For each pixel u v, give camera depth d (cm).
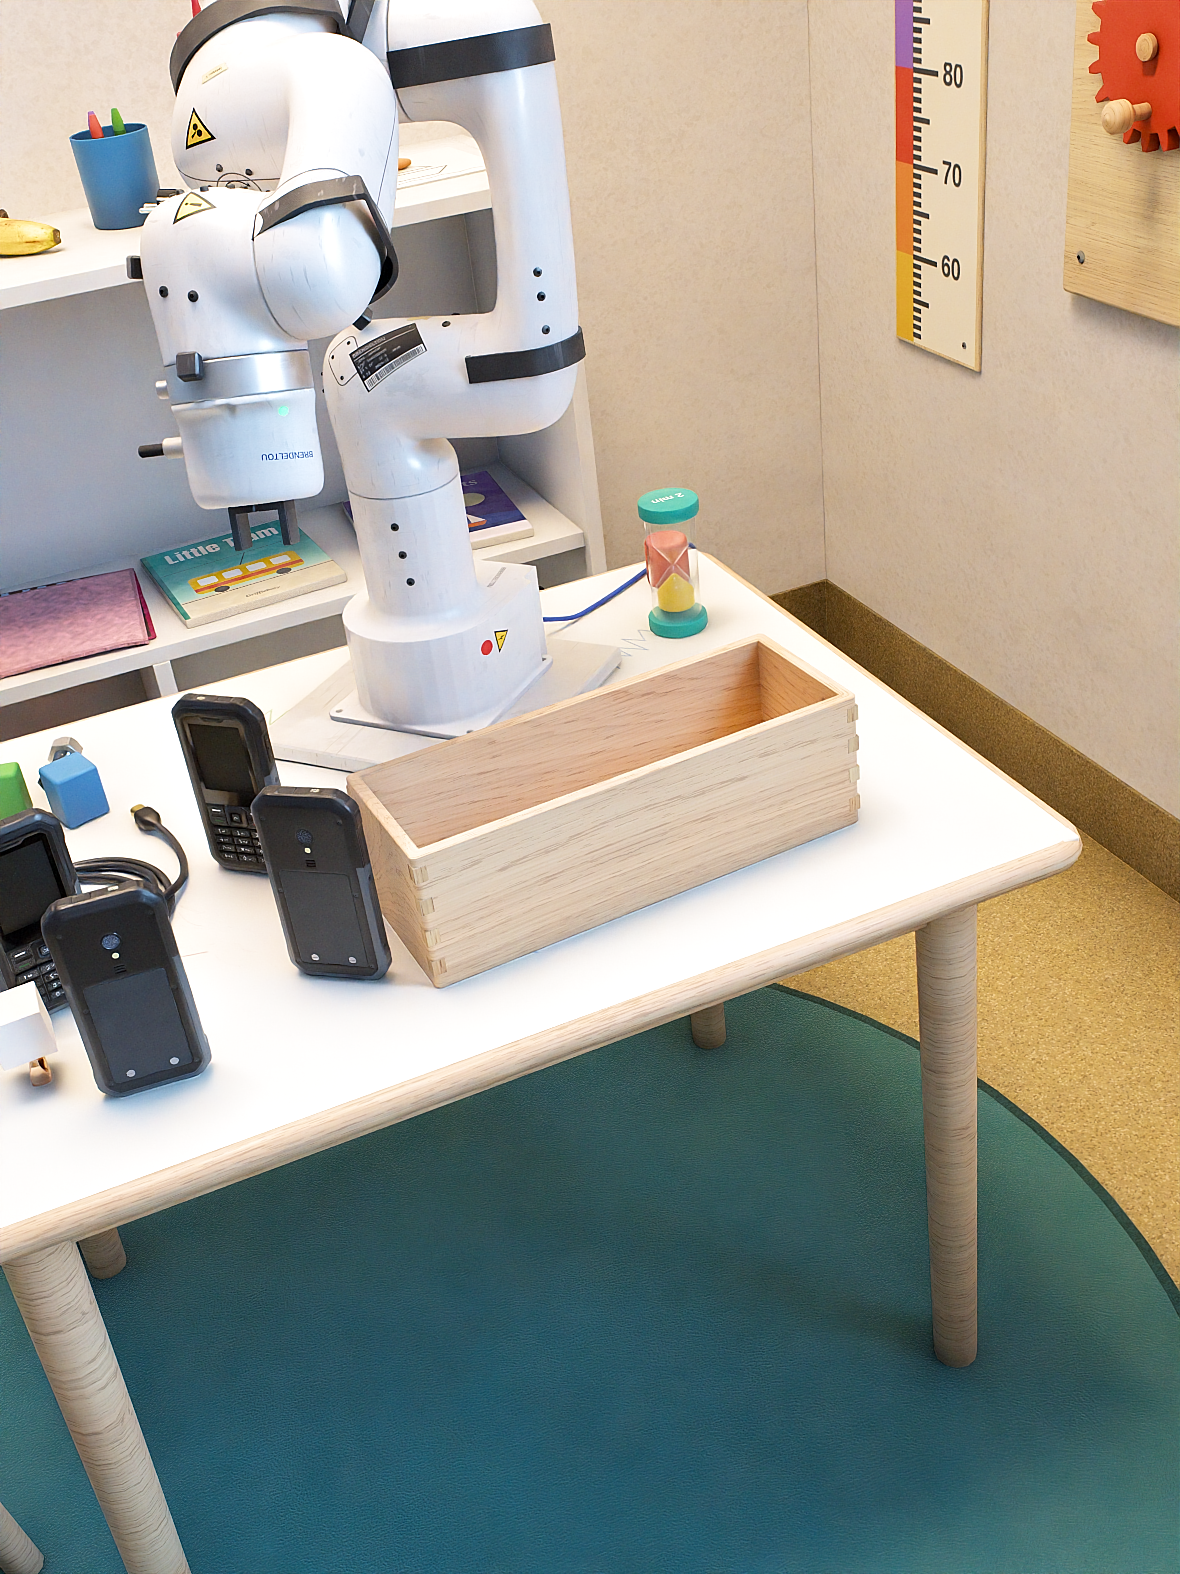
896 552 212.2
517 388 105.0
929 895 98.1
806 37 194.7
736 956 95.0
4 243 153.6
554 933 97.4
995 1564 115.8
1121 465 165.0
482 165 166.6
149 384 181.3
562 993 93.8
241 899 105.5
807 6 193.0
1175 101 138.7
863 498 216.0
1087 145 152.9
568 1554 120.0
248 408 85.5
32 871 92.6
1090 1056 159.0
